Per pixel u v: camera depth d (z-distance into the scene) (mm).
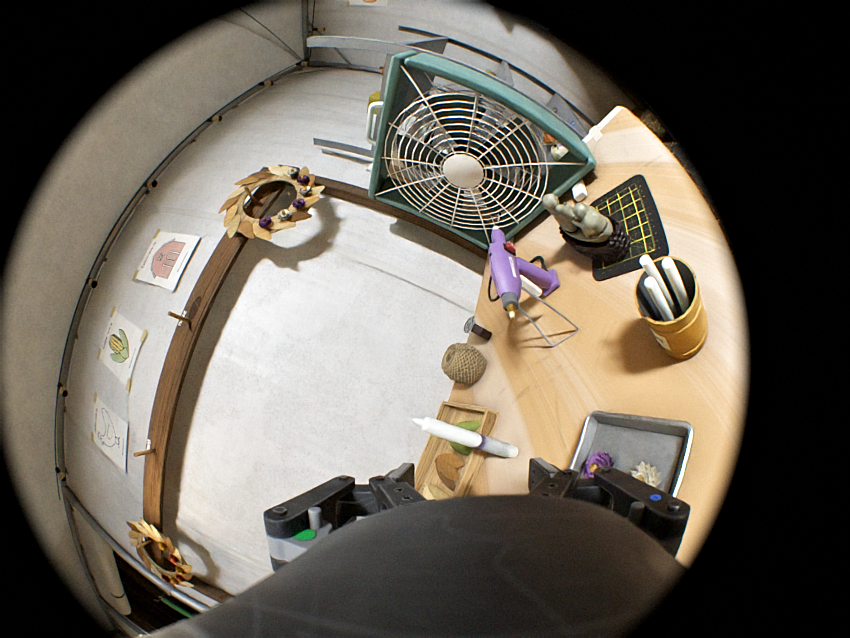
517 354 364
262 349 598
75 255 361
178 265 568
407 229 670
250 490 558
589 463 141
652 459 85
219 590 475
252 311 604
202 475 538
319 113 695
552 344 277
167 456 478
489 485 301
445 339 662
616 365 161
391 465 612
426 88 586
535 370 305
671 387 86
